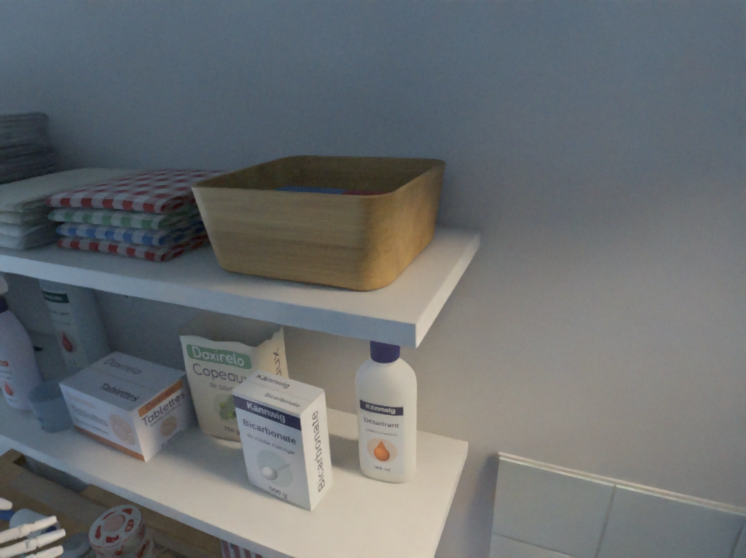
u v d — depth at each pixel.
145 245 0.493
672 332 0.517
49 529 1.016
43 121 0.706
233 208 0.406
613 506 0.618
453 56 0.501
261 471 0.594
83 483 1.225
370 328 0.363
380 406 0.567
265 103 0.608
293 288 0.412
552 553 0.687
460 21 0.486
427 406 0.686
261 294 0.403
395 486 0.609
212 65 0.617
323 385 0.751
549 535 0.677
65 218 0.508
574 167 0.496
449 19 0.489
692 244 0.478
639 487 0.597
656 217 0.482
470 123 0.520
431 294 0.392
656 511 0.596
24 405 0.764
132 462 0.659
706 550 0.588
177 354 0.865
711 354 0.509
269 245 0.411
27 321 1.034
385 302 0.380
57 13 0.686
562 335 0.568
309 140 0.603
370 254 0.378
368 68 0.541
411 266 0.452
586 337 0.558
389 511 0.573
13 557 0.991
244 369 0.625
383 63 0.532
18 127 0.670
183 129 0.673
